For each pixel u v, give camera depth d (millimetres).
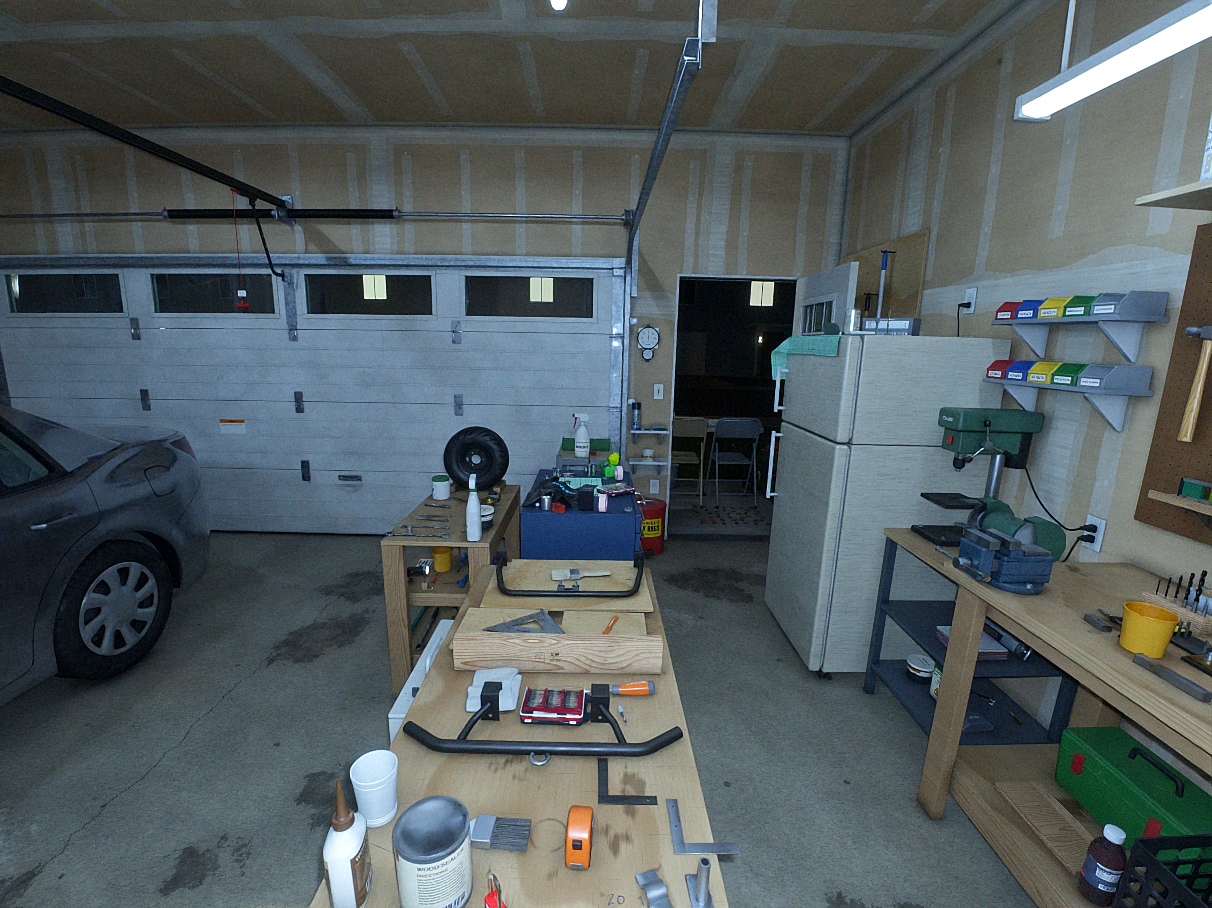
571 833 813
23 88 1901
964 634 1610
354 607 3080
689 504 5209
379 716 2188
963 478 2254
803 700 2343
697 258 3809
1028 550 1461
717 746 2065
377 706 2248
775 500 2964
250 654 2586
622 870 811
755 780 1900
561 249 3795
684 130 3620
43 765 1845
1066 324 1884
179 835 1611
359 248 3790
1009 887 1497
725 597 3306
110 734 2016
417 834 736
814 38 2461
